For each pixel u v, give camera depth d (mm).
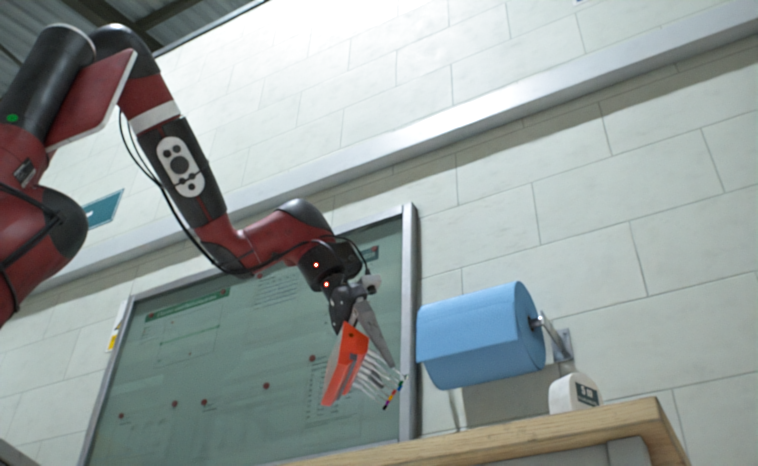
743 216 1707
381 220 2307
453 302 1699
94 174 3706
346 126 2798
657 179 1900
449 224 2188
